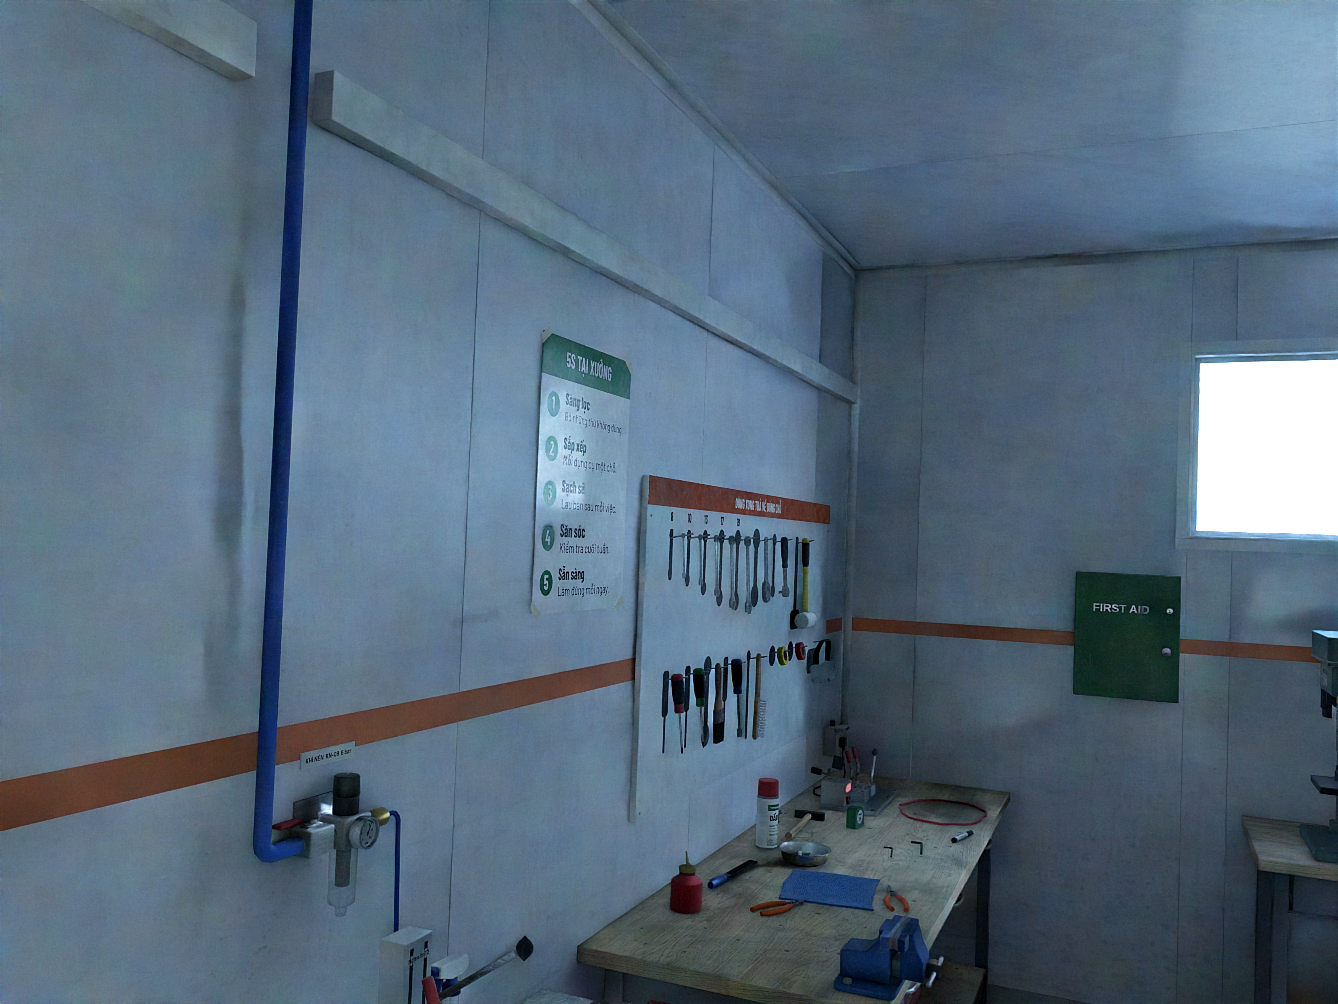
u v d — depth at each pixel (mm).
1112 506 4147
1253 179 3323
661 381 2785
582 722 2431
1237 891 3921
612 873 2588
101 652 1301
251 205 1502
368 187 1726
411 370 1837
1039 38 2468
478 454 2027
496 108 2057
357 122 1639
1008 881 4239
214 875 1468
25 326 1204
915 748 4406
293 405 1585
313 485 1627
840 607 4494
